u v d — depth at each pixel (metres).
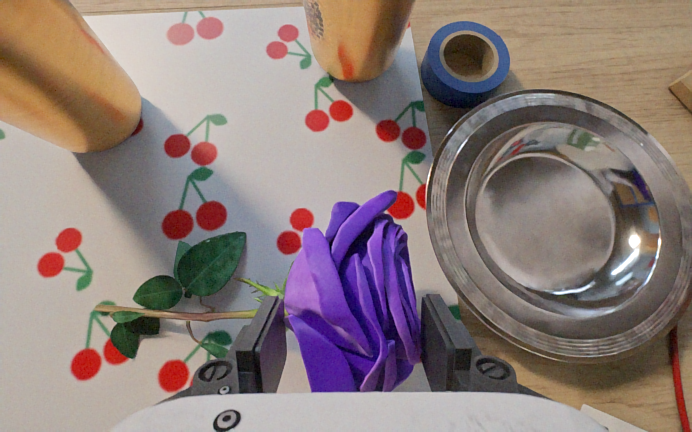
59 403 0.184
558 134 0.226
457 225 0.200
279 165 0.223
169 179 0.217
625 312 0.193
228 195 0.216
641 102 0.249
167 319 0.197
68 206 0.210
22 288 0.197
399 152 0.229
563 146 0.231
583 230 0.223
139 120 0.216
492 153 0.224
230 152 0.223
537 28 0.261
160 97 0.230
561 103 0.223
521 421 0.059
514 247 0.218
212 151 0.223
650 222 0.212
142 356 0.192
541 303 0.201
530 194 0.227
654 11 0.270
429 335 0.124
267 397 0.065
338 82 0.240
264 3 0.256
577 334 0.188
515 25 0.261
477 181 0.223
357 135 0.231
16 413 0.182
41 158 0.216
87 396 0.186
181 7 0.252
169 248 0.207
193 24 0.245
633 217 0.219
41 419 0.182
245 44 0.243
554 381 0.200
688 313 0.214
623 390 0.201
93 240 0.206
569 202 0.227
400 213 0.219
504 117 0.219
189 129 0.226
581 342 0.187
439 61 0.227
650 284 0.198
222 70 0.238
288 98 0.235
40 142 0.219
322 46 0.203
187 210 0.213
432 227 0.198
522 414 0.060
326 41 0.195
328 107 0.235
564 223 0.223
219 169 0.220
